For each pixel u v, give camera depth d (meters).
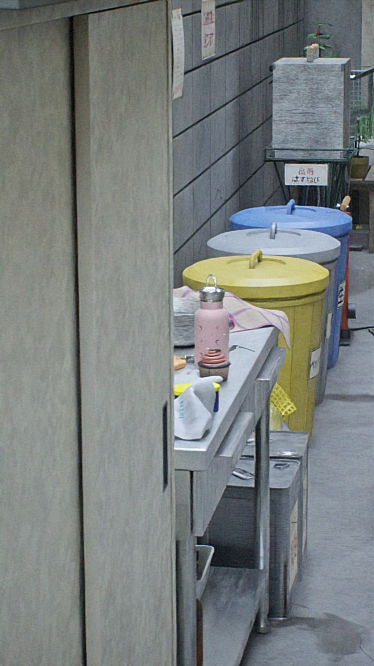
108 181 2.361
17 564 2.054
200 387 3.129
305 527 4.705
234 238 6.207
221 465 3.262
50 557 2.213
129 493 2.574
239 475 4.340
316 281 5.573
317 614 4.361
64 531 2.284
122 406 2.503
